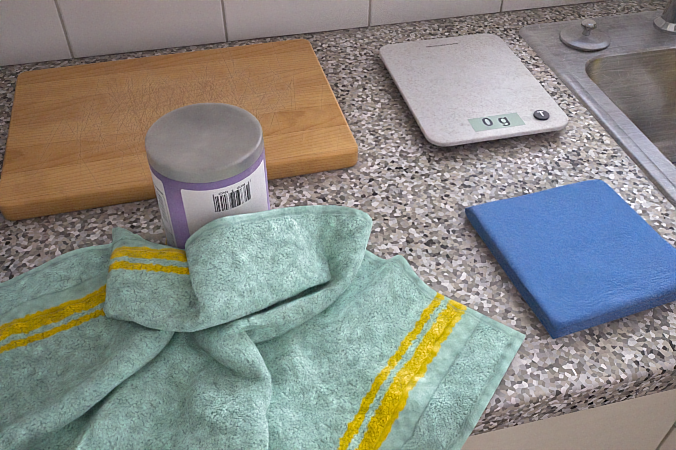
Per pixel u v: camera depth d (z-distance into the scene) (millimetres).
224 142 528
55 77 787
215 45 890
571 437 646
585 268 588
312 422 485
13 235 627
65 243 620
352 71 846
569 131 758
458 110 754
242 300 498
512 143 740
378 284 556
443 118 743
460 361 526
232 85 779
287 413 484
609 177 699
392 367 519
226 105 562
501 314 566
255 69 805
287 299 557
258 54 831
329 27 917
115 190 646
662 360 534
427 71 814
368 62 863
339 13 907
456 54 845
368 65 857
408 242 626
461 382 511
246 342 501
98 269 584
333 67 853
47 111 736
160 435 476
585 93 809
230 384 492
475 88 788
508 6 964
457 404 497
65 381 505
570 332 549
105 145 693
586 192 666
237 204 533
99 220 643
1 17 802
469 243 626
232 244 514
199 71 800
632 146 732
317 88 777
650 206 667
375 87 820
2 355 518
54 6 808
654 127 986
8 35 819
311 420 486
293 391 499
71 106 744
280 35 908
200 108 560
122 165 669
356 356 527
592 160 720
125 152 685
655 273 581
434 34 919
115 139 701
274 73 799
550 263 590
